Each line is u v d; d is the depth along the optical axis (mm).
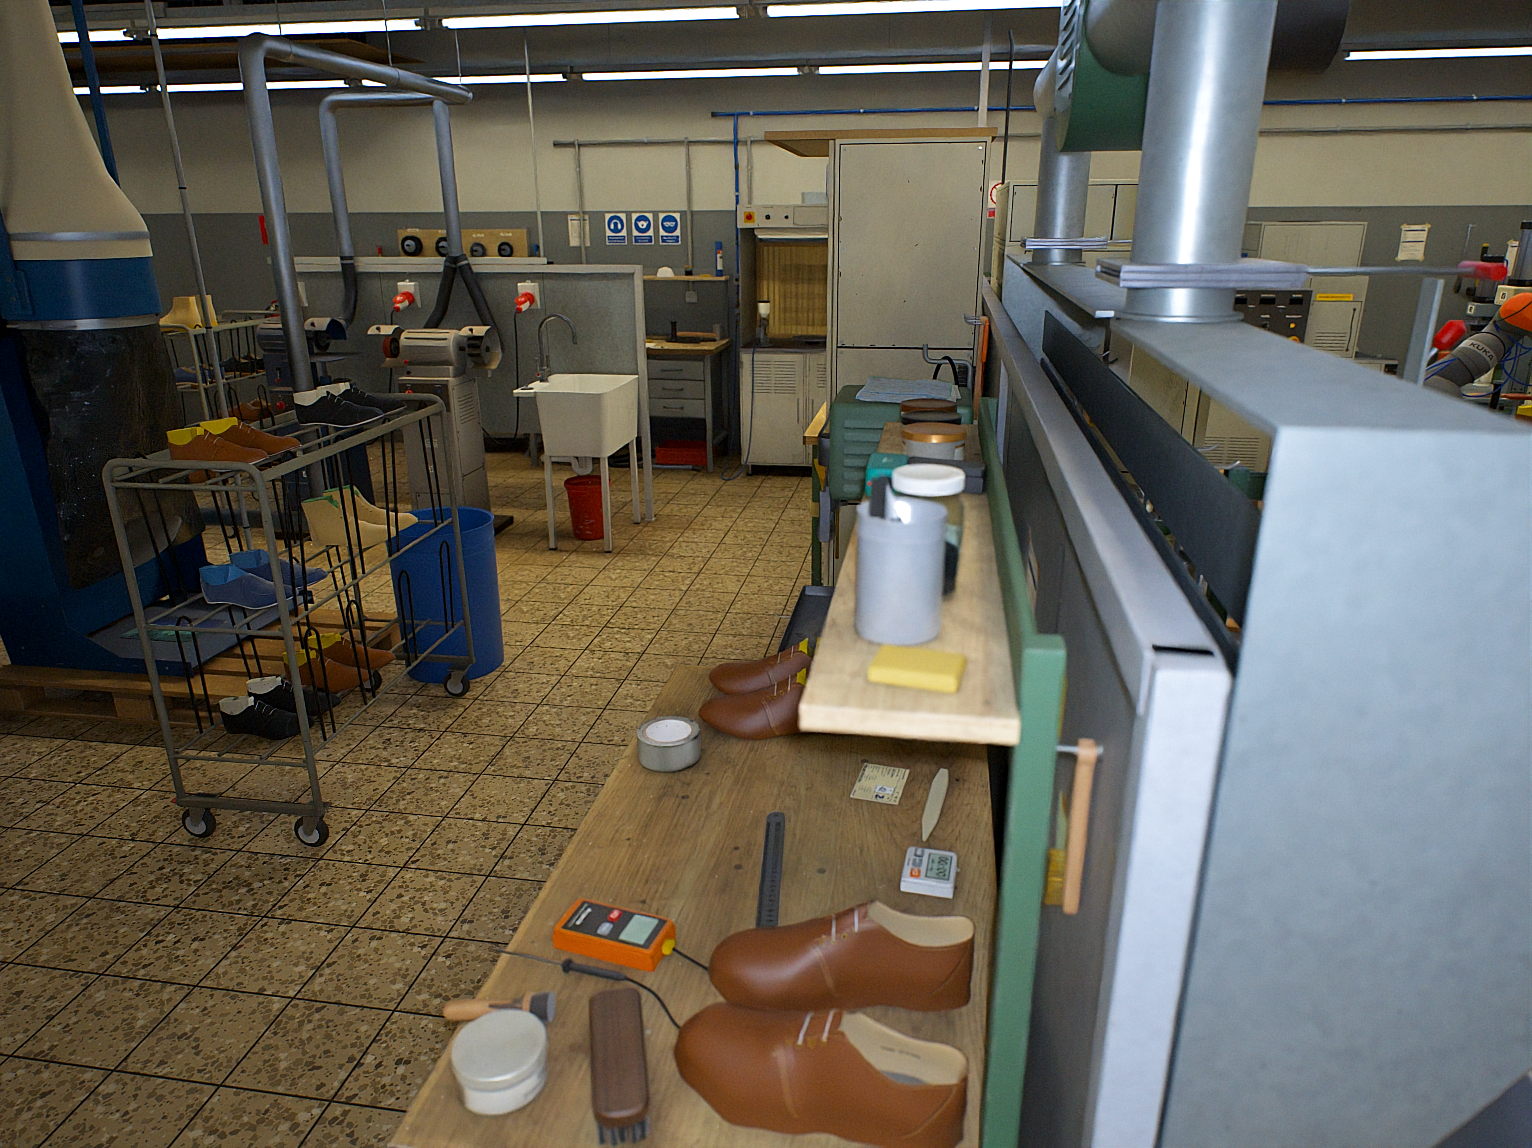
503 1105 995
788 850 1416
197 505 6320
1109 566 736
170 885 2709
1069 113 1665
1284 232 5951
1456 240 6433
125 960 2436
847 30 6596
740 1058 991
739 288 6565
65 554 3744
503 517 5855
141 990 2340
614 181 7150
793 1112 969
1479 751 604
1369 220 6474
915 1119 936
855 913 1122
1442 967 655
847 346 3006
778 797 1546
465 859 2813
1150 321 1129
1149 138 1118
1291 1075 700
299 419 3191
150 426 4118
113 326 3347
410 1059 2144
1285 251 5984
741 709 1721
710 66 6389
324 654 3302
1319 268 1148
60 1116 2012
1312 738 618
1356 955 662
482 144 7212
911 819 1488
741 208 6358
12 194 3156
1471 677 590
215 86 6942
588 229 7287
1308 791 629
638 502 5849
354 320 5860
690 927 1264
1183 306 1132
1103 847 800
